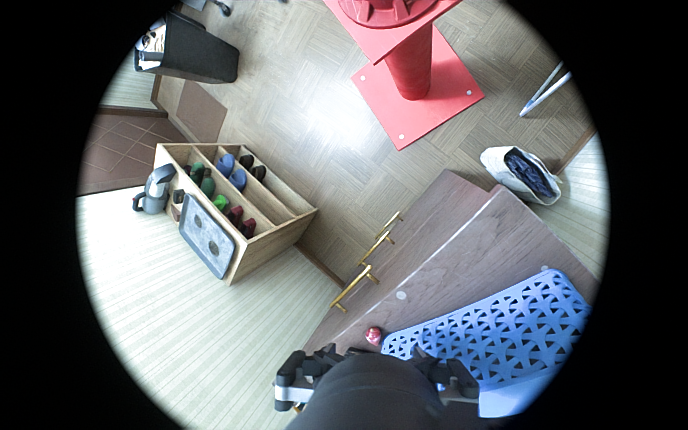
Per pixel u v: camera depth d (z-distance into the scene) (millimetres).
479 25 698
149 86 1492
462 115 829
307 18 954
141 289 630
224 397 549
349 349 327
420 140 925
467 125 832
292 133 1167
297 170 1217
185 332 626
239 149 1292
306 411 59
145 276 670
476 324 210
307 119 1110
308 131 1126
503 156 578
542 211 662
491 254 218
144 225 807
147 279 668
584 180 540
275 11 1004
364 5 296
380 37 324
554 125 692
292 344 823
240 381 612
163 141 1336
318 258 1325
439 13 280
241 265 812
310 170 1184
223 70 1093
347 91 989
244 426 515
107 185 795
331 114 1052
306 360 166
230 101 1282
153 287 663
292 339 841
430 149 919
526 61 670
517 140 768
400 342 268
